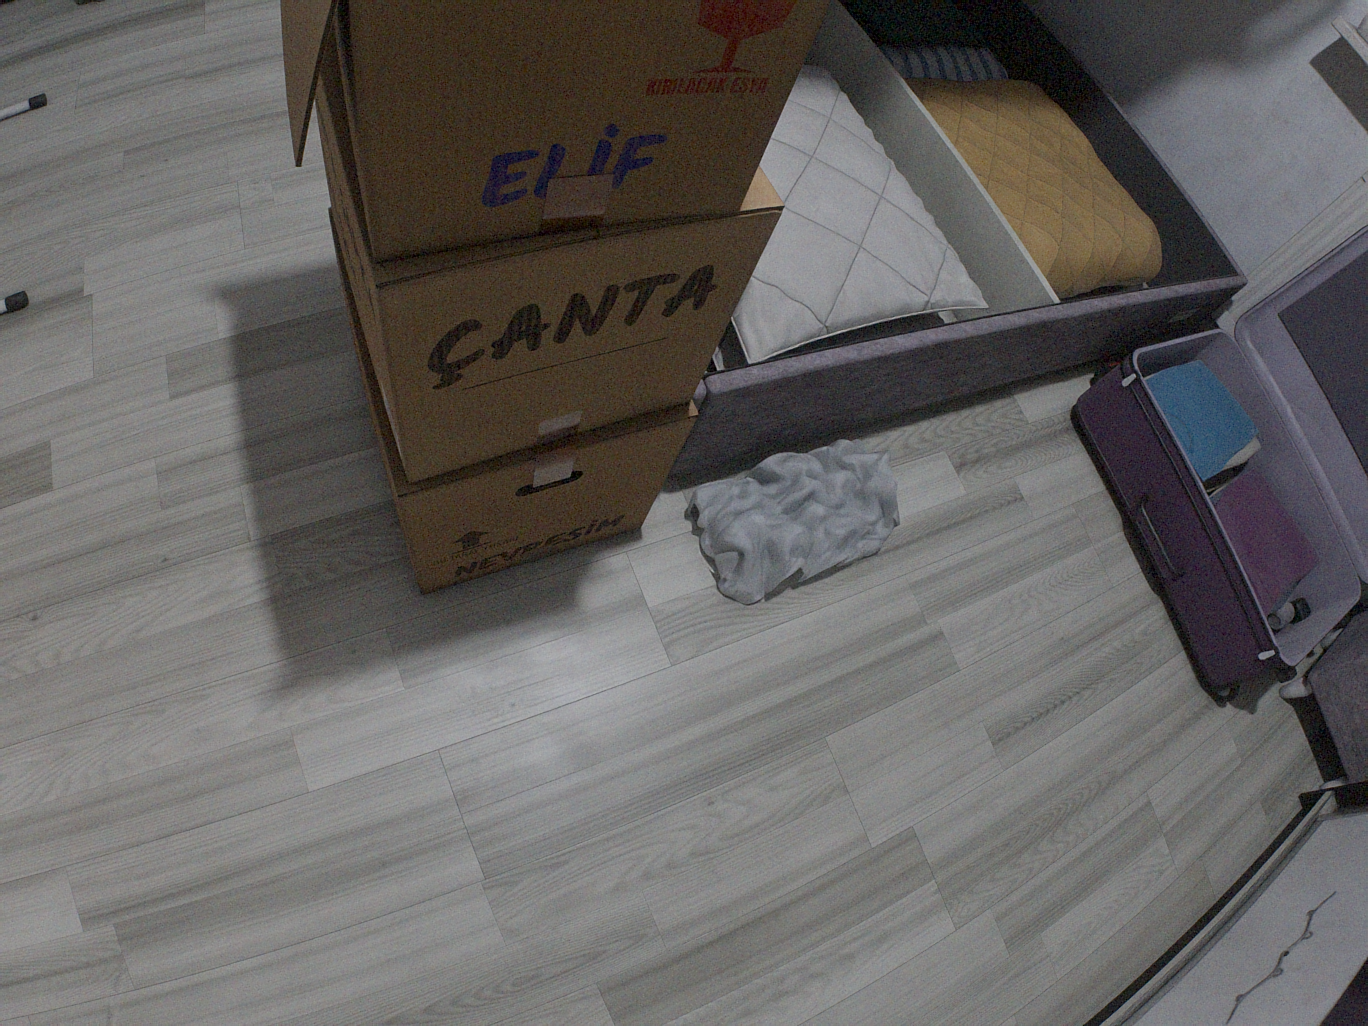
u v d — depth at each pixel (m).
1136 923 1.184
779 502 1.247
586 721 1.100
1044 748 1.268
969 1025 1.052
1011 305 1.362
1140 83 1.741
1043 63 1.806
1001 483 1.460
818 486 1.234
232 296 1.200
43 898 0.791
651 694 1.138
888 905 1.101
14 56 1.272
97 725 0.904
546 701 1.096
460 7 0.342
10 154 1.180
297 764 0.971
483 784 1.030
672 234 0.592
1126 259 1.524
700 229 0.601
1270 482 1.534
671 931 1.015
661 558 1.223
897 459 1.413
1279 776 1.392
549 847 1.020
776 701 1.182
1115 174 1.743
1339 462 1.397
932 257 1.273
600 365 0.738
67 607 0.947
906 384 1.257
